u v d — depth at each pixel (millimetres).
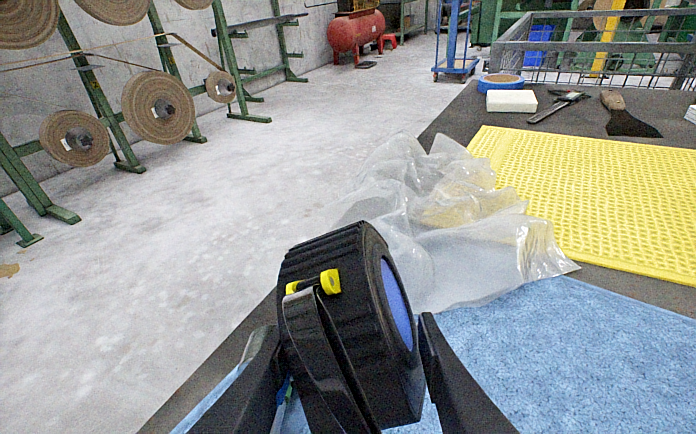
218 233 1846
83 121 2059
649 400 216
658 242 334
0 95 2245
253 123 3277
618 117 590
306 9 4608
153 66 3048
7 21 1682
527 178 450
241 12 3719
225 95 2895
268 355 94
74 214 2030
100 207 2166
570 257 327
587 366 237
